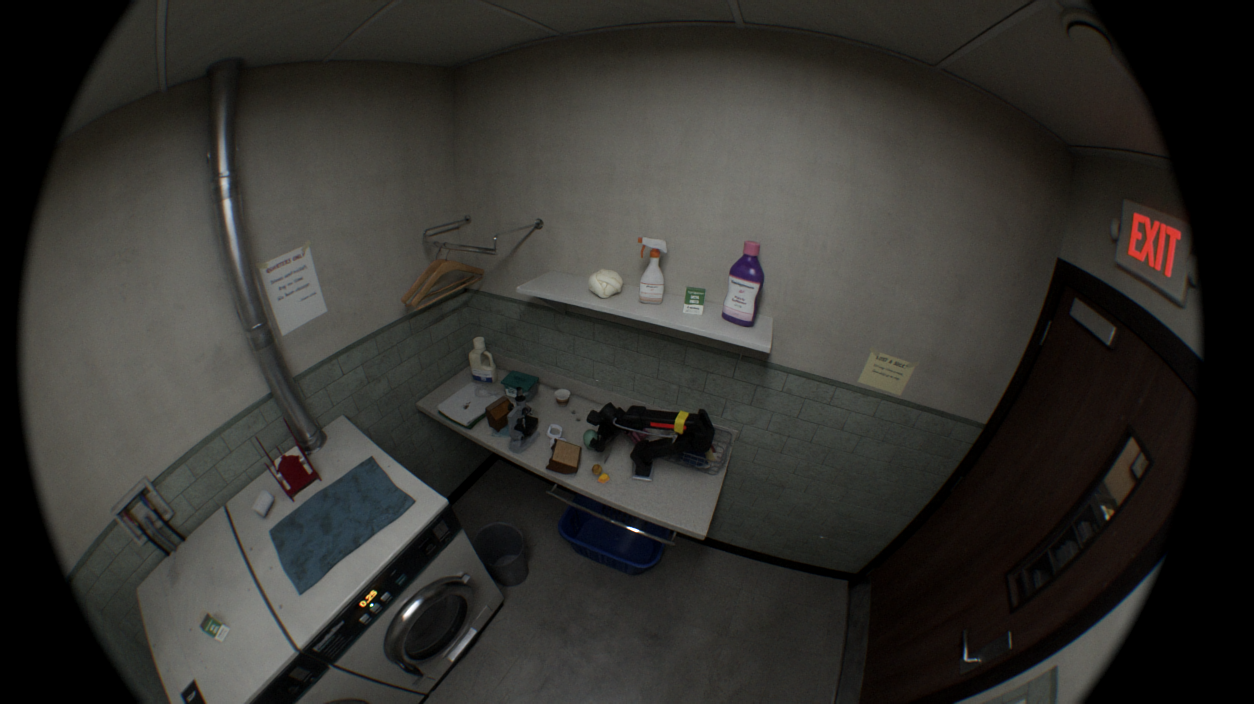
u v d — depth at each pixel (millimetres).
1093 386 266
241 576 454
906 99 588
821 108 744
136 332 314
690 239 1137
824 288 997
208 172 447
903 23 348
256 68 423
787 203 937
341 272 1070
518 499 2115
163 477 390
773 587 1554
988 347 741
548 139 1175
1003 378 730
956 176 609
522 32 851
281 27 312
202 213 478
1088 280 293
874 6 345
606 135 1081
